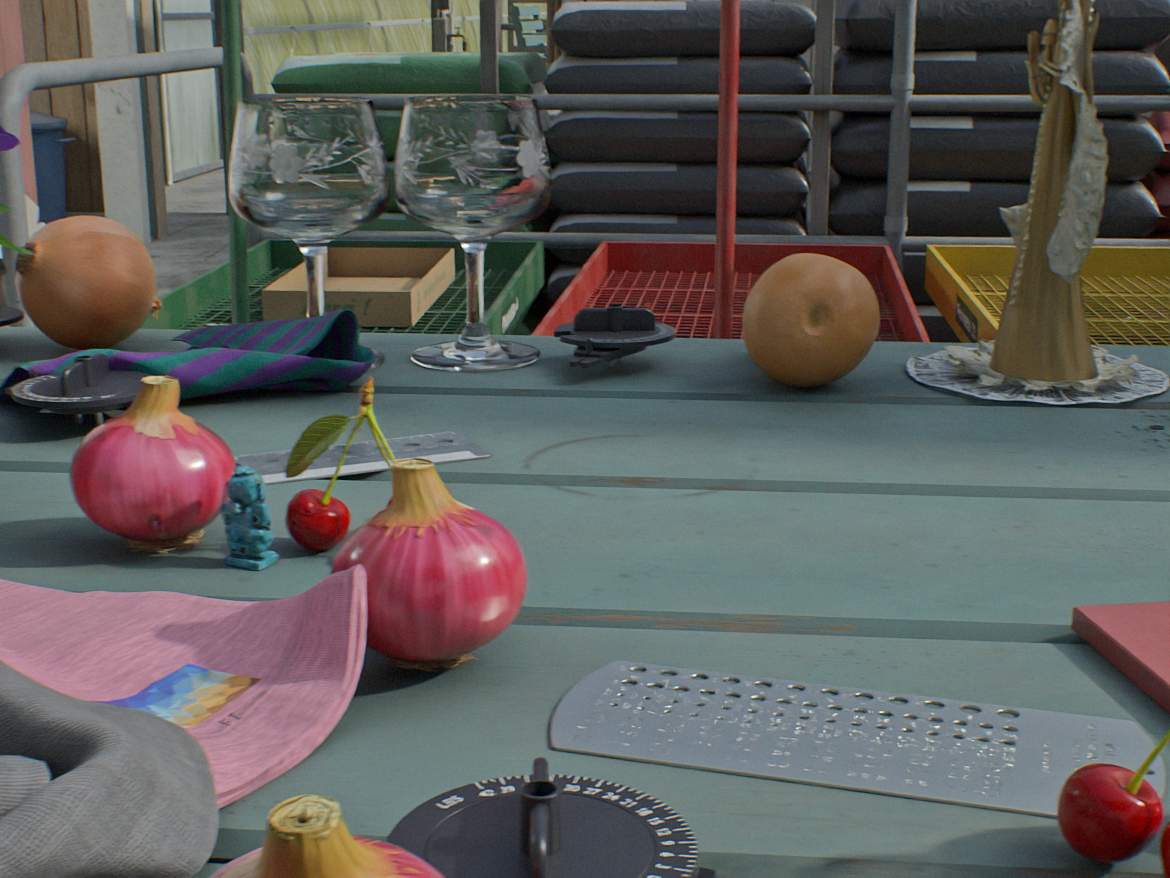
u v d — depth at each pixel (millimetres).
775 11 3486
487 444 716
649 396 811
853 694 454
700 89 3527
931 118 3556
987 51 3509
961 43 3493
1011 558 567
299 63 3609
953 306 3008
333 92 3607
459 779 407
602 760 417
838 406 781
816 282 789
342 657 440
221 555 573
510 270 3509
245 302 2283
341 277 3390
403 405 786
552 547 580
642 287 3299
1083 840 358
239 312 2282
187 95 8860
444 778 408
